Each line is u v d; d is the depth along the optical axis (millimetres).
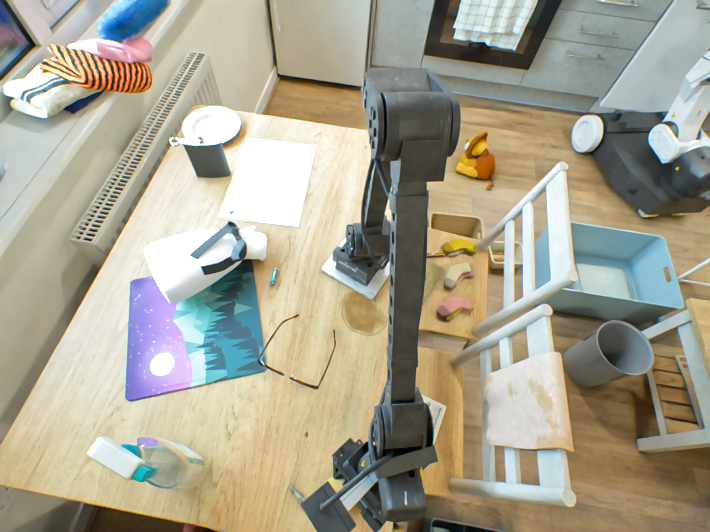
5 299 849
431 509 1328
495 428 817
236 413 758
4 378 879
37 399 754
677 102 1856
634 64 2067
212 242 869
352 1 1979
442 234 1352
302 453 729
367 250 755
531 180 2120
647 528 1330
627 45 2006
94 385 772
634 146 2046
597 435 1474
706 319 1273
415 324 466
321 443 739
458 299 1204
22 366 922
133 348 810
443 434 1027
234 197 1023
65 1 1084
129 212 1078
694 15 1835
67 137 931
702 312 1285
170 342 820
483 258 1310
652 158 2006
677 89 2142
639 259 1805
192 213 993
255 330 842
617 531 1321
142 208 994
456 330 1176
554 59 2126
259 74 2167
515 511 1337
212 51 1587
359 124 2280
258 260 933
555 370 709
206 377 787
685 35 1912
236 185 1044
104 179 1091
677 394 1407
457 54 2147
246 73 1980
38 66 941
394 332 467
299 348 829
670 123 1883
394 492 512
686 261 1897
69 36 1096
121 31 1064
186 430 739
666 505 1367
